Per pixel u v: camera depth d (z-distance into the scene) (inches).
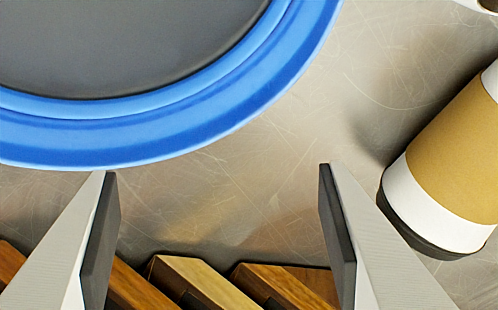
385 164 16.56
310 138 15.27
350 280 4.55
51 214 15.32
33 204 14.95
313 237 18.26
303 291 18.30
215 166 15.29
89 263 4.52
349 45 13.47
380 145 15.98
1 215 14.99
